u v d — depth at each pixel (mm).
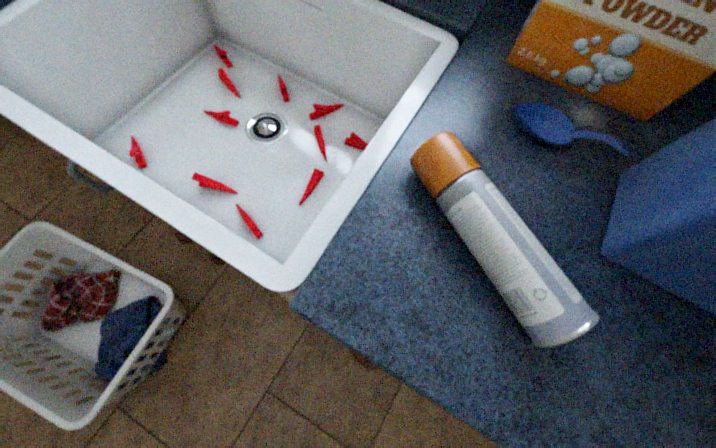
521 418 259
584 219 339
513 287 260
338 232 315
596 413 264
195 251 1206
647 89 371
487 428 255
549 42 382
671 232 254
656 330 296
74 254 1089
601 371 278
